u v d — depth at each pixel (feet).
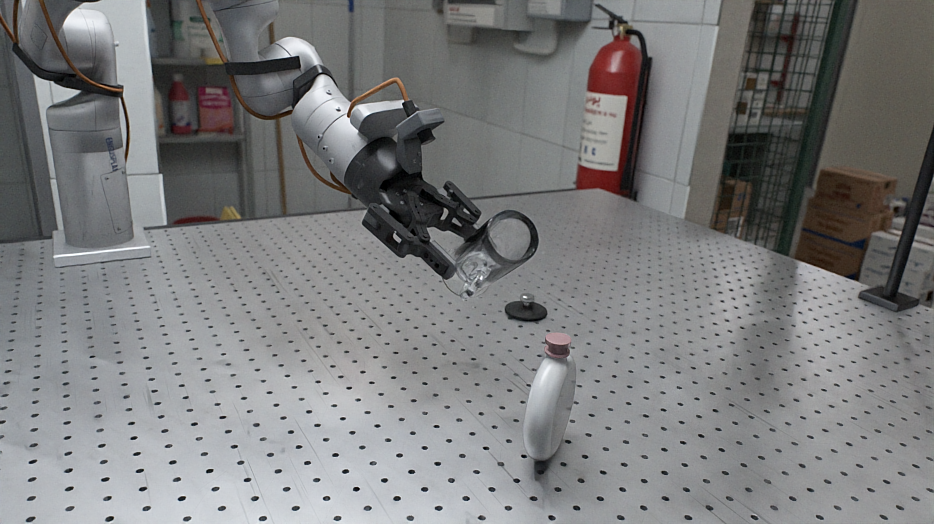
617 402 2.279
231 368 2.333
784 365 2.614
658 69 5.872
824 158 18.019
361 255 3.493
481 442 2.015
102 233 3.185
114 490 1.723
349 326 2.700
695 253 3.873
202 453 1.889
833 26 6.209
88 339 2.465
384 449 1.954
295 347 2.505
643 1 5.934
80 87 2.973
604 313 2.980
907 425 2.256
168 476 1.786
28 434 1.917
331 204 11.689
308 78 2.460
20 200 9.387
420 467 1.886
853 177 9.788
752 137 14.249
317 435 1.998
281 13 10.255
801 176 6.685
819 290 3.425
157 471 1.802
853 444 2.129
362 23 10.912
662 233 4.214
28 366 2.263
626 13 6.137
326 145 2.351
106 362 2.319
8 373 2.214
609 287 3.282
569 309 2.998
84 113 2.989
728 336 2.834
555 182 7.403
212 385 2.222
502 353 2.562
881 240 9.442
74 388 2.154
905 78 16.107
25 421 1.974
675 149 5.807
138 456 1.856
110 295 2.837
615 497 1.817
